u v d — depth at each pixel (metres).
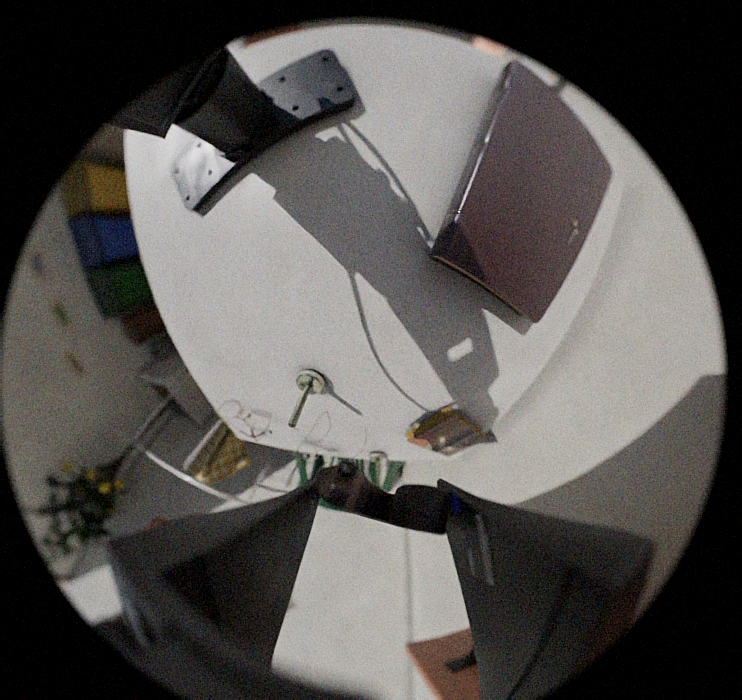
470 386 0.216
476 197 0.060
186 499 0.567
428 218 0.094
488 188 0.053
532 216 0.055
